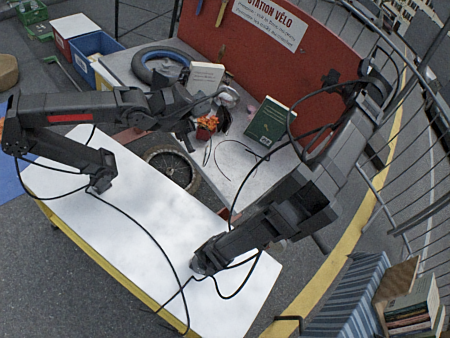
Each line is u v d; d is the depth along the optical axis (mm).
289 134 356
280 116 623
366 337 334
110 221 695
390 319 310
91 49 1824
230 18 744
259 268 628
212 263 565
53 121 438
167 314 863
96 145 818
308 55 560
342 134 251
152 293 602
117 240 669
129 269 632
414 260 292
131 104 431
